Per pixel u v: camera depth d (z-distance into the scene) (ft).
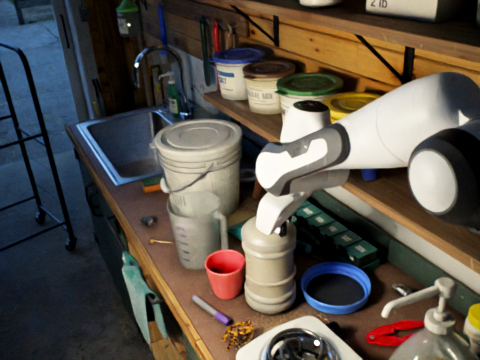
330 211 5.344
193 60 7.879
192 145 5.146
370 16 3.267
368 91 4.372
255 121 4.894
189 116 7.828
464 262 2.857
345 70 4.600
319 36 4.796
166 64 8.407
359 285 4.366
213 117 7.654
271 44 5.636
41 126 9.096
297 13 3.679
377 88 4.259
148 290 4.790
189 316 4.174
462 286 3.919
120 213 5.753
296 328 3.612
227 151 5.147
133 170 8.715
